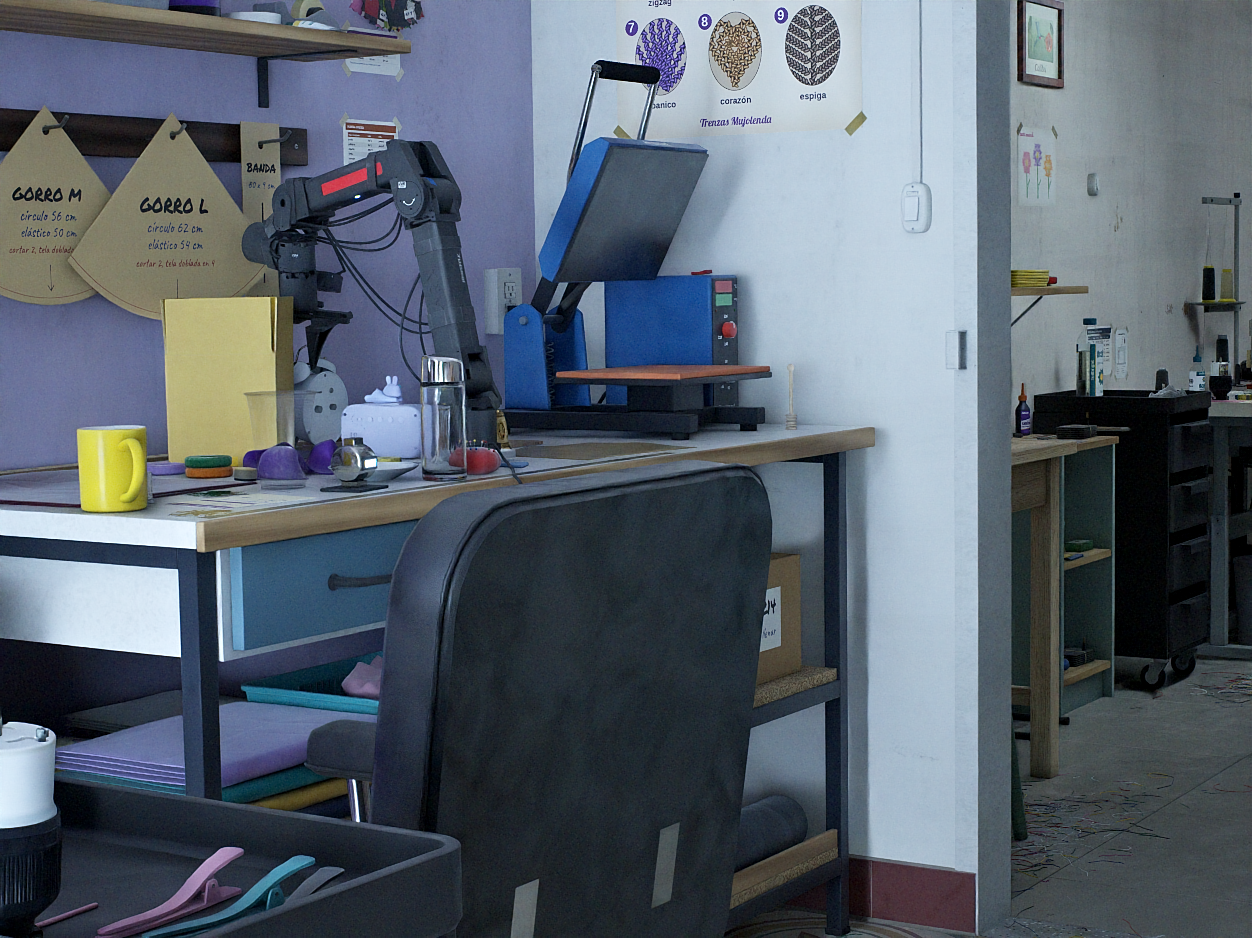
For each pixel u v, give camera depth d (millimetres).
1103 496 6034
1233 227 7832
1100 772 5163
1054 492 5063
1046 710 5094
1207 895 4129
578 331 3917
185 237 3392
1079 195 6609
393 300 3931
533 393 3827
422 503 2811
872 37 3876
